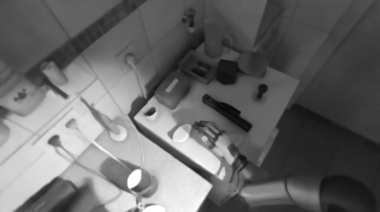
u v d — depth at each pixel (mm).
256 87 949
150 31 808
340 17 1063
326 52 1236
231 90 948
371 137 1628
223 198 1075
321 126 1735
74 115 683
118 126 853
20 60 477
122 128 848
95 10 570
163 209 678
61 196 678
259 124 857
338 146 1644
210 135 693
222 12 1007
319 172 1552
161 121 887
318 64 1327
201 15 1082
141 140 837
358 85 1371
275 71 990
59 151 721
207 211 1461
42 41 496
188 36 1079
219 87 959
